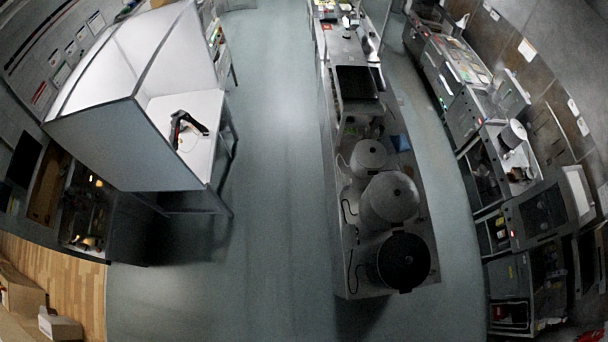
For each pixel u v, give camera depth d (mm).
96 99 1293
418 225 1534
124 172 1332
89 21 1545
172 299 1959
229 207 2479
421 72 3621
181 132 1890
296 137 2914
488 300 1859
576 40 568
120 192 1723
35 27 808
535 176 1704
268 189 2584
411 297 1994
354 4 3064
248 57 3730
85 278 1915
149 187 1573
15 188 861
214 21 2232
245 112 3116
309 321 1921
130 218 1836
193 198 2520
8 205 756
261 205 2495
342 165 1767
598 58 422
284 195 2552
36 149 1100
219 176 2656
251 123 3023
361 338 1818
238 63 3654
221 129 2705
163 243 2251
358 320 1913
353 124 1873
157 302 1923
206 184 1670
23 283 1252
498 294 1667
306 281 2117
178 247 2241
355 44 1868
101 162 1186
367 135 1764
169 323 1823
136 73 1787
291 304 2005
